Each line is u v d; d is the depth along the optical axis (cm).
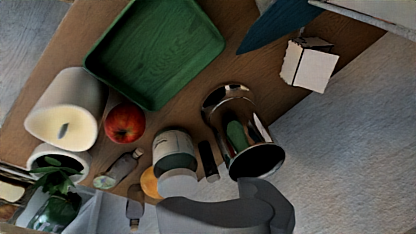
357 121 35.4
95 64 29.8
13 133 34.9
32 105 32.7
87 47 29.3
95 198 81.3
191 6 28.0
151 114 38.6
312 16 28.6
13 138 35.5
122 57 30.8
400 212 26.4
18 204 76.1
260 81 39.2
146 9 27.6
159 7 27.8
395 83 33.9
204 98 37.9
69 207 78.3
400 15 17.8
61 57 29.3
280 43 35.3
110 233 75.2
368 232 27.8
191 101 38.7
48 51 28.5
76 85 26.8
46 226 76.1
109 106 35.7
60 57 29.3
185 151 36.0
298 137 41.6
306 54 32.6
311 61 32.7
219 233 13.7
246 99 35.6
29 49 93.8
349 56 40.0
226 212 15.3
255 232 13.2
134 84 33.7
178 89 33.2
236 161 34.9
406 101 31.7
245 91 37.2
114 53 30.2
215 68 35.5
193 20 29.7
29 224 84.4
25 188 71.1
